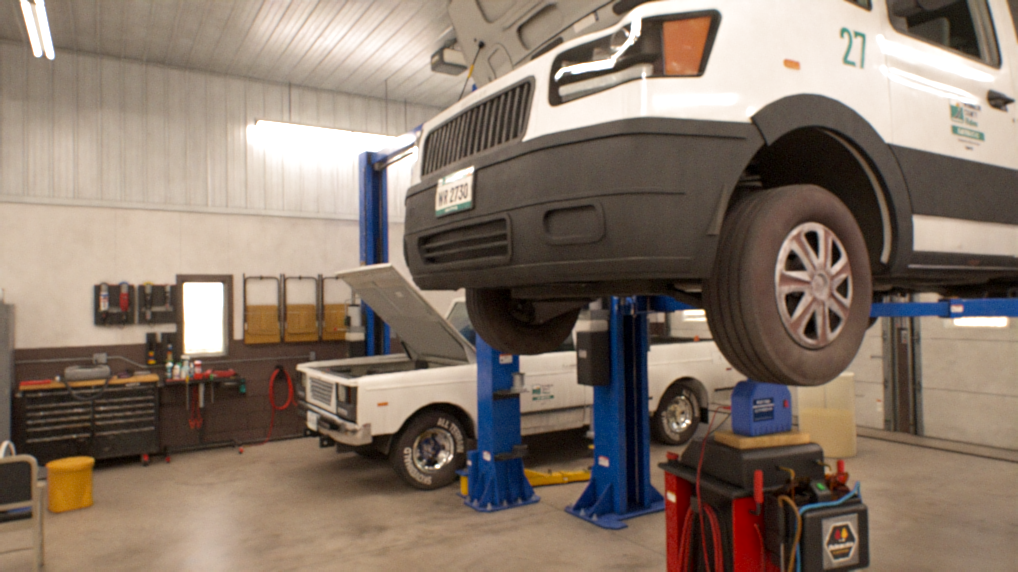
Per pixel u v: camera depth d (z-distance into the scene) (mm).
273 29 6934
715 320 2223
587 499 5476
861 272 2392
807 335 2306
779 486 2783
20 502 4060
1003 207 2913
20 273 7101
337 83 8661
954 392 7773
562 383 6854
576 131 2089
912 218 2506
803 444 2892
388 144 7816
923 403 8067
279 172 8557
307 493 6096
